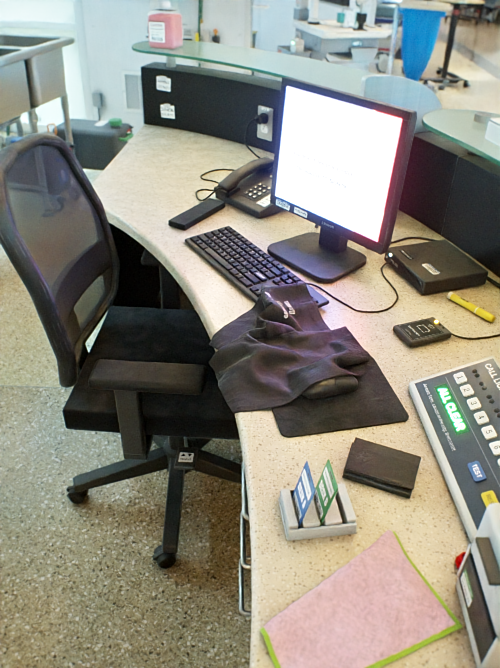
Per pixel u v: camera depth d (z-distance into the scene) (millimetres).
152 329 1717
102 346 1645
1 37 3330
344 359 1119
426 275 1373
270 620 722
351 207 1374
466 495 866
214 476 1811
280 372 1122
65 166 1521
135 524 1748
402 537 835
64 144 1481
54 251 1447
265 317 1227
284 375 1114
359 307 1326
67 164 1526
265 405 1049
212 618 1516
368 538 833
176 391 1266
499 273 1452
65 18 4187
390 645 704
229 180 1761
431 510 875
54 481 1871
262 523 850
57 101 4568
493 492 850
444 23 11086
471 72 7297
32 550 1663
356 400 1066
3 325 2564
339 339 1220
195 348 1648
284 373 1119
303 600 741
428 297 1369
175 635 1476
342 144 1337
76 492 1773
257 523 850
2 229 1174
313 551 814
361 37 3715
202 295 1352
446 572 790
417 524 854
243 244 1509
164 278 1782
